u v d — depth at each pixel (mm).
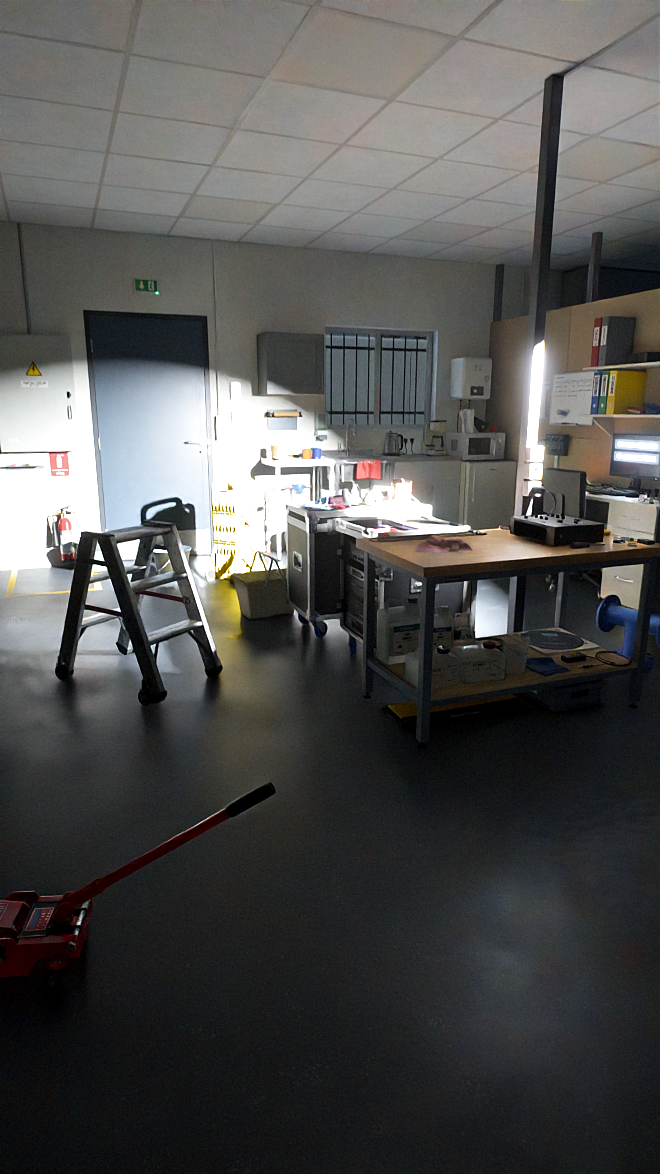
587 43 2753
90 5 2501
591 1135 1297
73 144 3799
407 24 2621
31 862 2080
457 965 1695
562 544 2945
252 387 6316
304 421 6565
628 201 4817
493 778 2561
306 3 2483
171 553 3497
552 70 2972
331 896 1936
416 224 5416
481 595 5116
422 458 6546
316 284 6309
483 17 2569
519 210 5035
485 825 2270
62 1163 1248
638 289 7148
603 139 3719
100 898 1927
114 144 3803
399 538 3137
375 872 2037
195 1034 1506
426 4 2492
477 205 4914
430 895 1941
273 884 1985
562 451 6110
